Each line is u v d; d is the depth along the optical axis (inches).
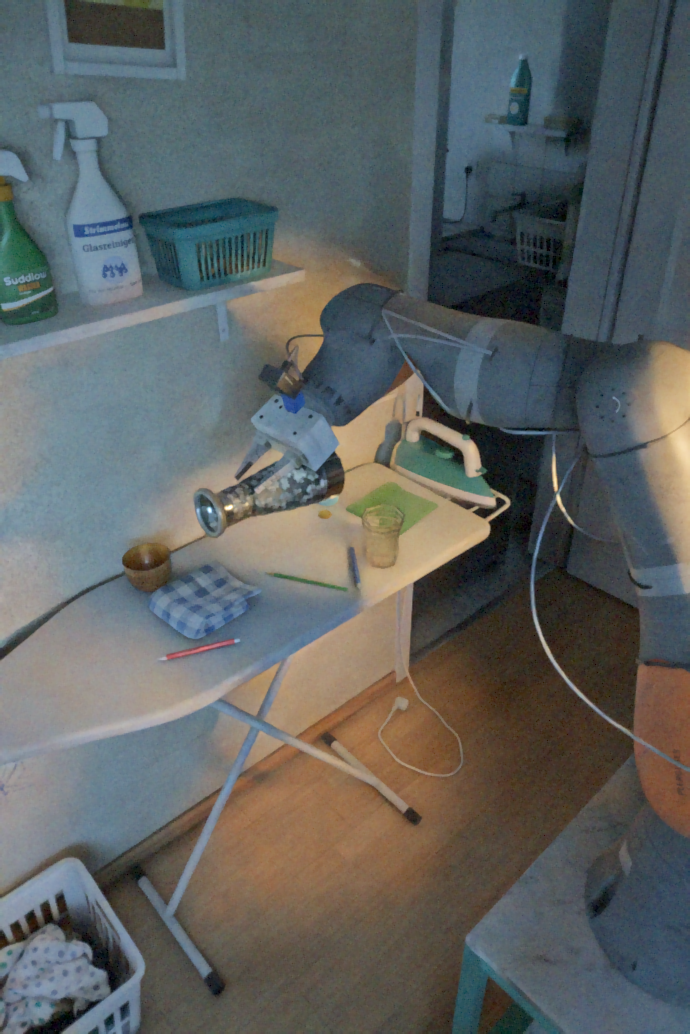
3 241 40.34
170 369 54.89
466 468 66.31
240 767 67.78
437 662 98.43
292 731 84.97
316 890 73.08
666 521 31.88
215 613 52.25
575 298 95.08
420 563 59.02
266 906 71.82
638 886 38.63
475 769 84.54
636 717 34.23
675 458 30.80
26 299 41.98
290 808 80.62
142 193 48.14
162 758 72.09
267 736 82.13
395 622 89.95
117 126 45.43
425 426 68.46
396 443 75.94
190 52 46.48
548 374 36.15
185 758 74.38
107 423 53.29
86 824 68.87
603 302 92.47
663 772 32.17
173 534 61.51
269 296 58.05
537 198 138.92
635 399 30.63
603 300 92.29
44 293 42.55
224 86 48.81
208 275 49.63
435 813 79.96
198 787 77.72
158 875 74.49
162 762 72.33
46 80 41.91
